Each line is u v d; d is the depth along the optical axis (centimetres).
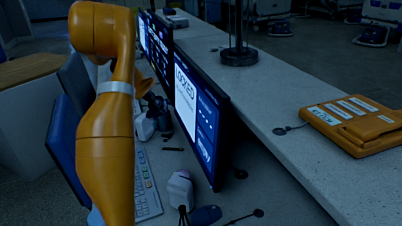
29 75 192.3
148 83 82.8
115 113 39.6
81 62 173.8
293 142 57.0
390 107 280.7
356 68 383.3
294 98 75.1
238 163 104.4
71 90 148.0
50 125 94.1
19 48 570.6
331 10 680.8
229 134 122.4
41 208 180.8
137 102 147.2
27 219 173.2
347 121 58.0
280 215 82.3
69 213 176.0
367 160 50.9
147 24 164.9
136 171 100.7
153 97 89.9
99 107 39.5
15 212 178.7
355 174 47.8
